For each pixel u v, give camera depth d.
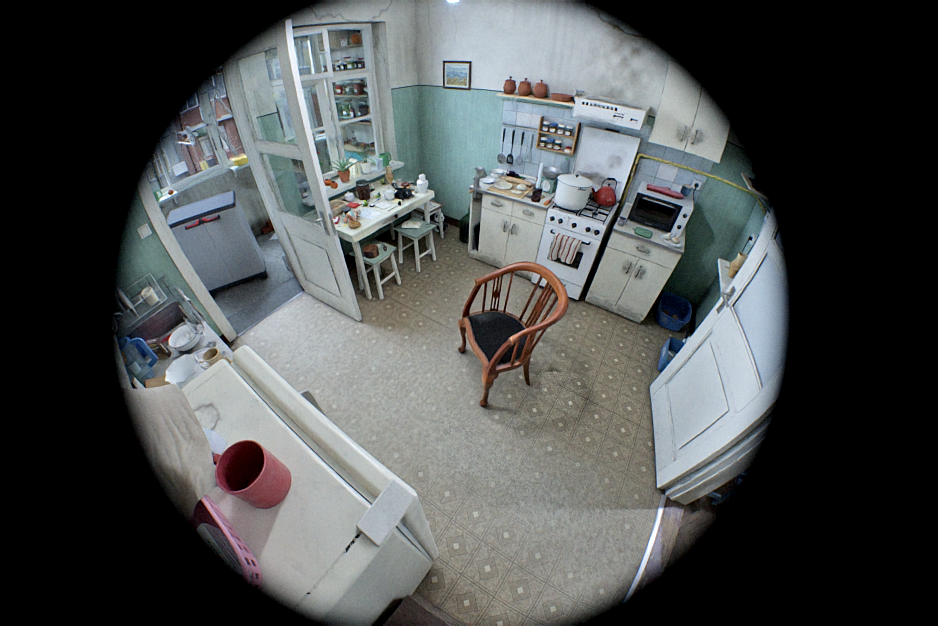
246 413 0.547
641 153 2.263
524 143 2.817
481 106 2.835
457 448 1.878
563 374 2.285
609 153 2.425
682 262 2.589
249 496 0.378
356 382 2.228
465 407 2.087
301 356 2.399
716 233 2.270
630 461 1.788
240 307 2.822
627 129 2.239
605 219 2.314
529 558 1.431
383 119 3.085
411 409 2.074
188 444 0.421
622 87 2.078
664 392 1.926
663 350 2.372
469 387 2.202
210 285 2.834
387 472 0.485
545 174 2.598
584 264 2.579
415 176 3.692
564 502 1.633
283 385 0.601
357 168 2.904
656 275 2.282
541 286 3.061
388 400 2.123
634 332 2.598
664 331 2.605
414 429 1.969
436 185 3.761
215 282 2.848
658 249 2.160
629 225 2.301
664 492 1.630
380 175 3.089
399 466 1.793
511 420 2.016
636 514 1.556
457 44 2.567
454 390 2.184
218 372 0.614
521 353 1.892
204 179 3.007
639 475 1.720
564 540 1.487
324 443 0.516
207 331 1.456
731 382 1.266
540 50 2.238
